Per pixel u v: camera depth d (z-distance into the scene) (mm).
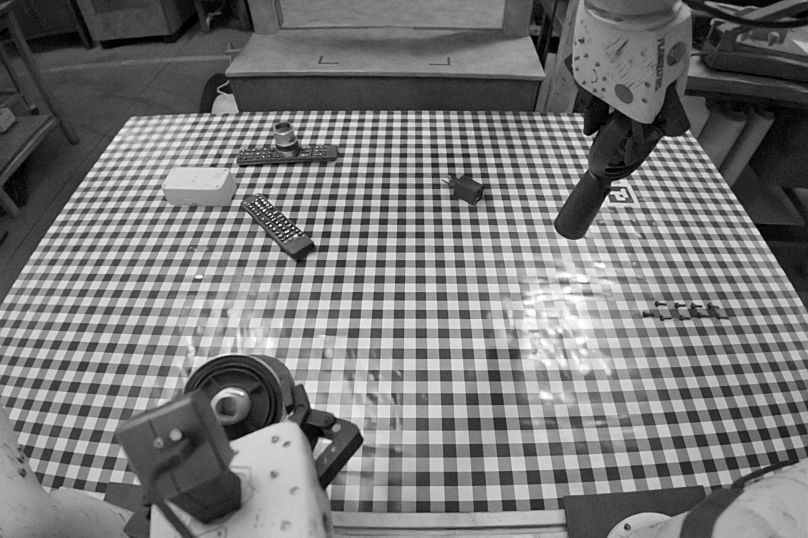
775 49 1019
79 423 566
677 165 952
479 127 1038
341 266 756
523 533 458
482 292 721
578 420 581
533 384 615
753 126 1258
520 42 1239
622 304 705
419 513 473
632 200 871
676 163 956
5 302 698
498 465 544
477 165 942
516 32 1259
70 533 247
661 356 642
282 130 883
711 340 658
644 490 478
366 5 1433
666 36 299
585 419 581
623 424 575
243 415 309
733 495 221
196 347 651
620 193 885
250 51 1203
